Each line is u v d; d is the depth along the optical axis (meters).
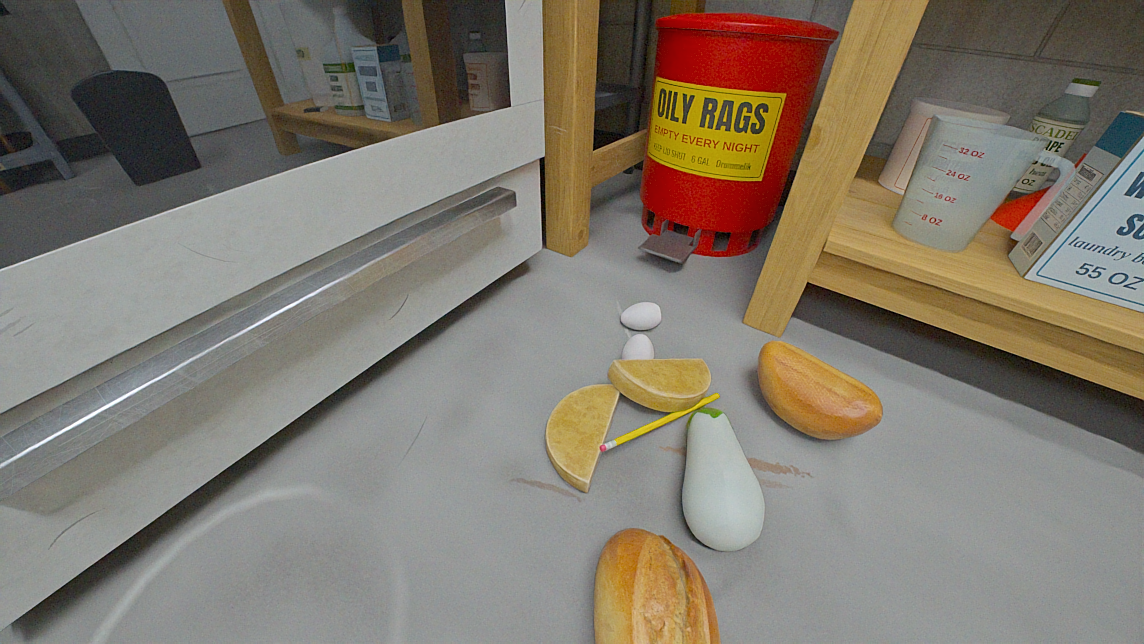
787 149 0.642
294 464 0.414
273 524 0.360
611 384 0.480
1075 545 0.330
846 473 0.406
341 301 0.367
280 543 0.347
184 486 0.324
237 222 0.285
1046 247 0.382
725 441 0.375
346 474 0.408
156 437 0.293
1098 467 0.394
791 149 0.652
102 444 0.261
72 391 0.237
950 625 0.289
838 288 0.509
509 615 0.309
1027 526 0.348
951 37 0.635
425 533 0.362
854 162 0.408
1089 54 0.540
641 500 0.391
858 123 0.387
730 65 0.553
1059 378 0.507
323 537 0.354
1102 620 0.281
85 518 0.265
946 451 0.421
